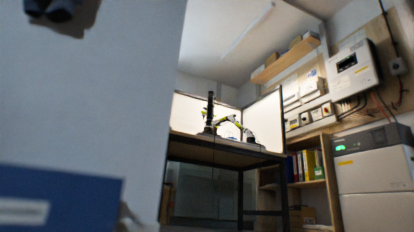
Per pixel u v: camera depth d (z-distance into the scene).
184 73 4.109
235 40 3.292
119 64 0.995
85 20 0.995
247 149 2.242
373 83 1.965
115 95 0.941
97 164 0.828
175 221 2.770
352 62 2.191
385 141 1.794
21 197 0.483
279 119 2.657
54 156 0.780
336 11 2.725
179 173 2.929
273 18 2.891
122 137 0.898
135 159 0.891
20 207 0.476
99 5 1.049
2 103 0.767
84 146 0.829
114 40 1.023
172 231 1.841
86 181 0.543
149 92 1.011
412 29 0.221
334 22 2.745
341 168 2.021
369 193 1.807
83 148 0.826
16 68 0.819
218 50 3.529
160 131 0.973
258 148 2.290
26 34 0.872
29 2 0.857
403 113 1.882
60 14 0.931
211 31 3.174
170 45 1.145
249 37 3.228
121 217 0.805
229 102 4.325
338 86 2.271
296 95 2.863
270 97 2.905
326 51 2.657
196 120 3.064
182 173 2.946
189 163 2.791
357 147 1.936
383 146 1.760
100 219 0.529
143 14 1.138
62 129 0.817
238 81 4.288
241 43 3.351
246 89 4.250
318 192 2.418
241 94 4.375
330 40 2.738
